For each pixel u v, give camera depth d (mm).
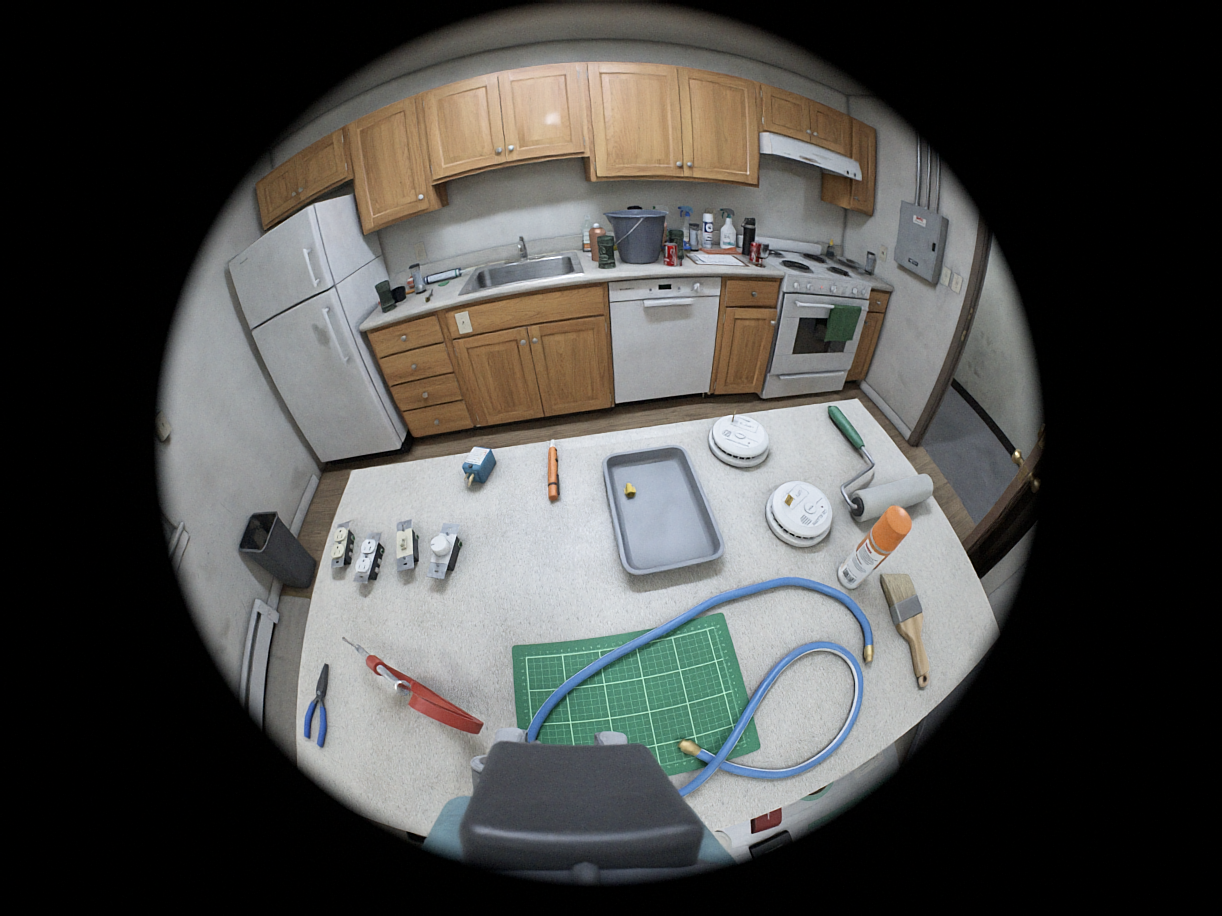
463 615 467
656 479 637
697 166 1456
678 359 1980
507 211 1784
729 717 330
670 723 337
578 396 2044
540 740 327
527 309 1645
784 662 365
